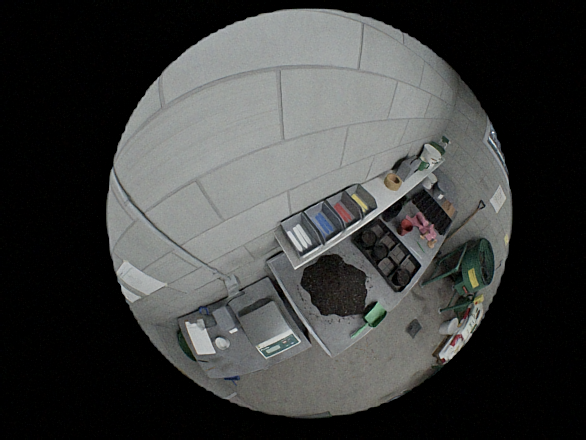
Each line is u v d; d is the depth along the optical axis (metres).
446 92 0.615
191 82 0.155
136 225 0.246
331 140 0.495
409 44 0.225
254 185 0.455
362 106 0.440
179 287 0.565
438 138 1.241
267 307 0.865
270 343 0.752
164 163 0.232
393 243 1.206
